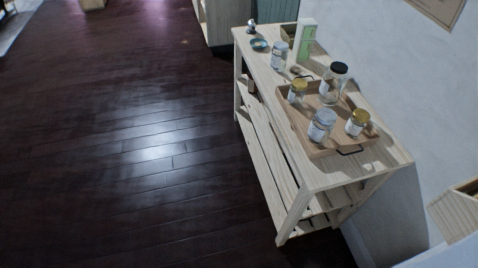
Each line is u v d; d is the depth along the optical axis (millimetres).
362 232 1296
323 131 837
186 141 1912
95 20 3258
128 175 1704
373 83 1028
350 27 1094
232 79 2426
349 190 1180
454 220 358
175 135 1948
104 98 2208
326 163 861
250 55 1285
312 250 1416
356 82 1138
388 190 1050
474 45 574
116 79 2390
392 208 1039
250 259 1378
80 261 1318
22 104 2146
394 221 1036
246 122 1883
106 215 1510
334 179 820
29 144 1843
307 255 1397
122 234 1439
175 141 1909
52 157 1773
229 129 2004
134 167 1747
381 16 898
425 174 838
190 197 1614
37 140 1873
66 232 1420
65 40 2912
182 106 2162
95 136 1919
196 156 1824
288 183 1197
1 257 1254
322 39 1344
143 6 3537
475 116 618
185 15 3327
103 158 1787
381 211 1117
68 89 2287
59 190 1601
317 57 1293
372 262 1228
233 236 1460
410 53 808
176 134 1955
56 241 1378
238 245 1427
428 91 768
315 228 1374
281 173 1232
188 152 1846
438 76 719
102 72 2464
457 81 656
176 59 2626
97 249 1371
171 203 1582
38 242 1361
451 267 309
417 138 851
